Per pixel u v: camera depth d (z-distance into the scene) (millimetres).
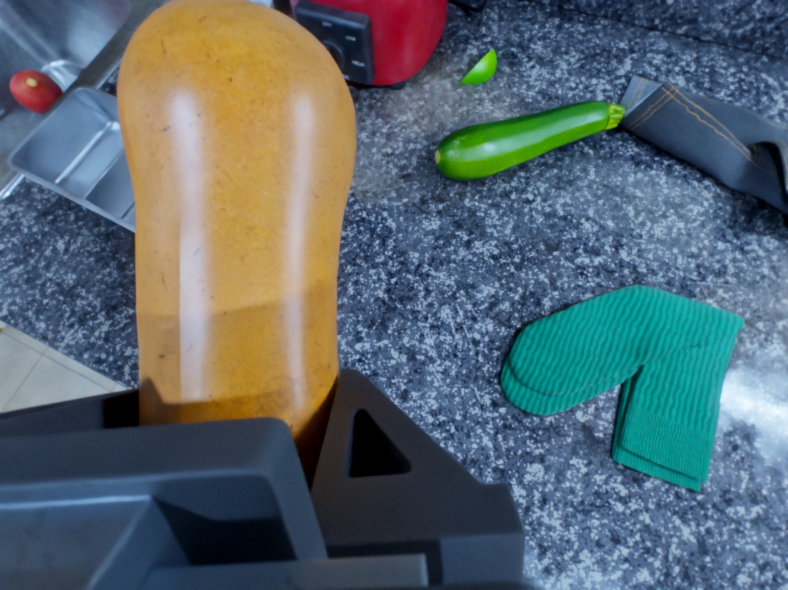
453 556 51
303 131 78
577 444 296
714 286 329
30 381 1292
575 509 281
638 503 280
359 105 420
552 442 297
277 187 76
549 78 415
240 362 72
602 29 433
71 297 366
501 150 336
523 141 340
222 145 72
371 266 356
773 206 349
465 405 310
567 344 312
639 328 309
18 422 63
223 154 72
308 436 79
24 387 1287
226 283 73
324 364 85
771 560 264
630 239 348
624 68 413
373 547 51
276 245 76
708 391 294
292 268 78
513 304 335
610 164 375
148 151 74
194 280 72
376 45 367
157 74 70
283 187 77
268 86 72
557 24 440
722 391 301
